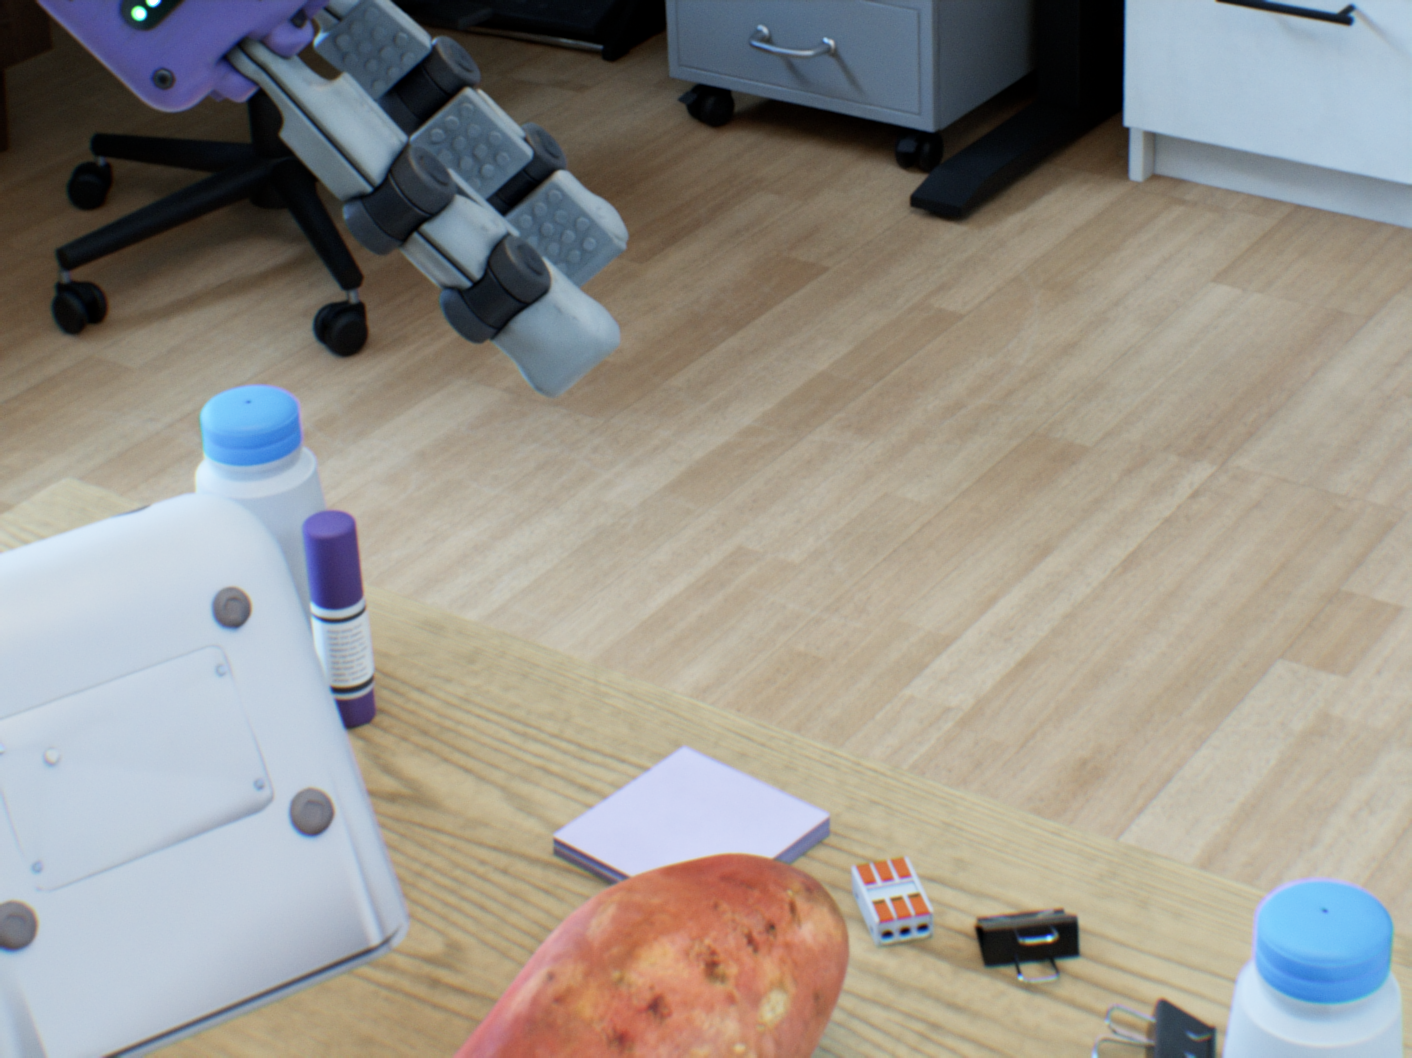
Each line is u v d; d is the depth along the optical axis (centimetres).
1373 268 316.9
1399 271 315.9
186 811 92.4
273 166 323.3
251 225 337.4
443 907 97.2
